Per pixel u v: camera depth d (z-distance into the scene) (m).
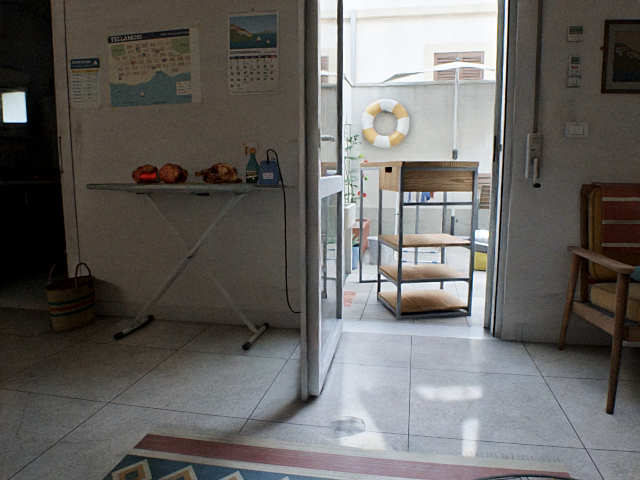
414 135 6.222
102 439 1.658
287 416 1.835
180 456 1.560
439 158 6.206
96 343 2.594
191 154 2.832
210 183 2.508
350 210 3.920
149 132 2.863
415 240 3.128
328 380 2.152
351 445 1.637
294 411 1.873
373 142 6.201
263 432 1.720
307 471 1.486
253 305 2.902
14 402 1.909
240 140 2.762
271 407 1.905
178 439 1.661
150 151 2.880
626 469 1.463
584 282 2.327
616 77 2.332
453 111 6.085
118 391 2.030
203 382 2.128
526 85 2.428
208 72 2.737
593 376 2.153
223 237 2.873
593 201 2.286
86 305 2.881
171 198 2.899
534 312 2.592
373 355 2.441
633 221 2.218
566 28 2.349
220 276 2.915
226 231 2.863
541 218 2.512
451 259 5.013
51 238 4.651
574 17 2.334
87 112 2.922
